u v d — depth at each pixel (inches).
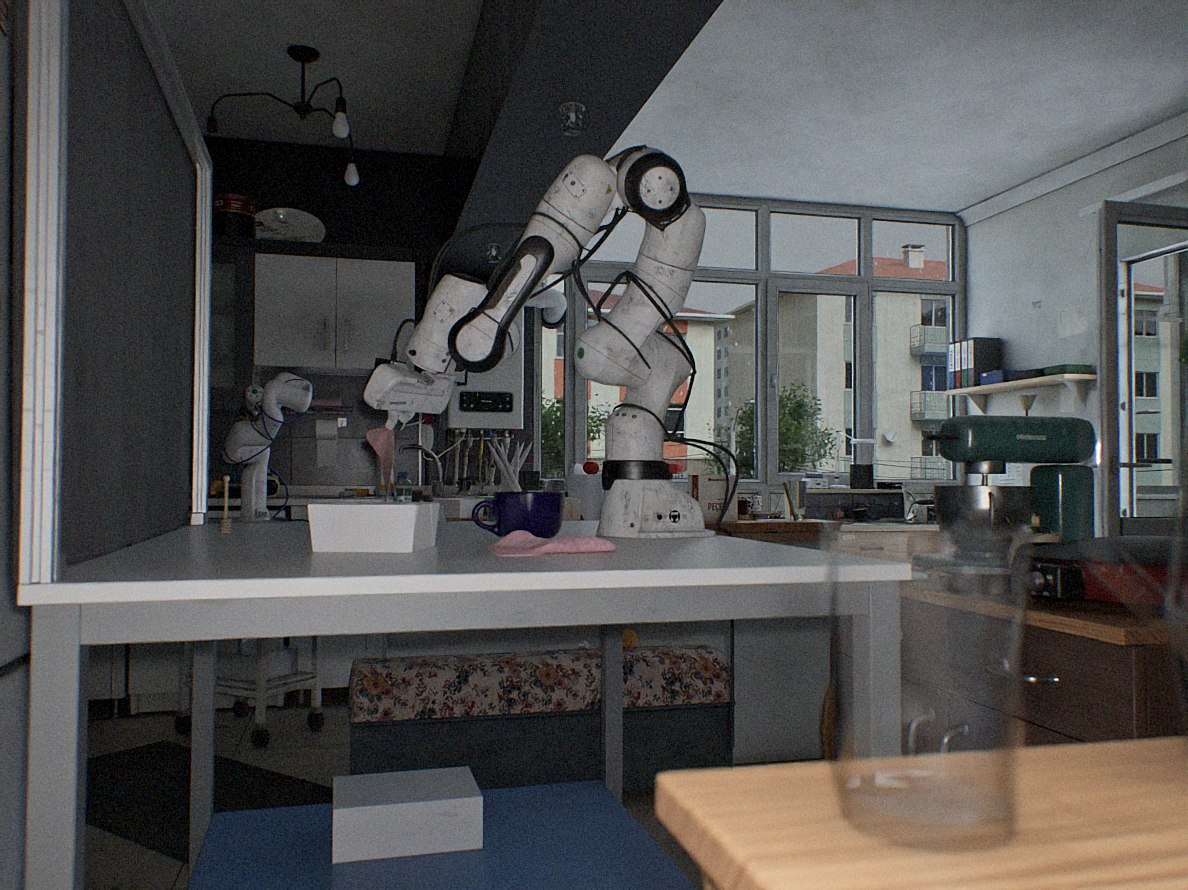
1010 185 209.86
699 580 45.29
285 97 162.73
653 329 68.22
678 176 62.70
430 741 108.66
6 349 54.41
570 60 98.63
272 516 159.84
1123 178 184.69
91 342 49.68
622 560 49.62
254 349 170.17
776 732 132.59
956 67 149.90
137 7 56.58
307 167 185.62
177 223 77.34
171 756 133.80
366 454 186.64
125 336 57.96
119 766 129.22
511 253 68.33
